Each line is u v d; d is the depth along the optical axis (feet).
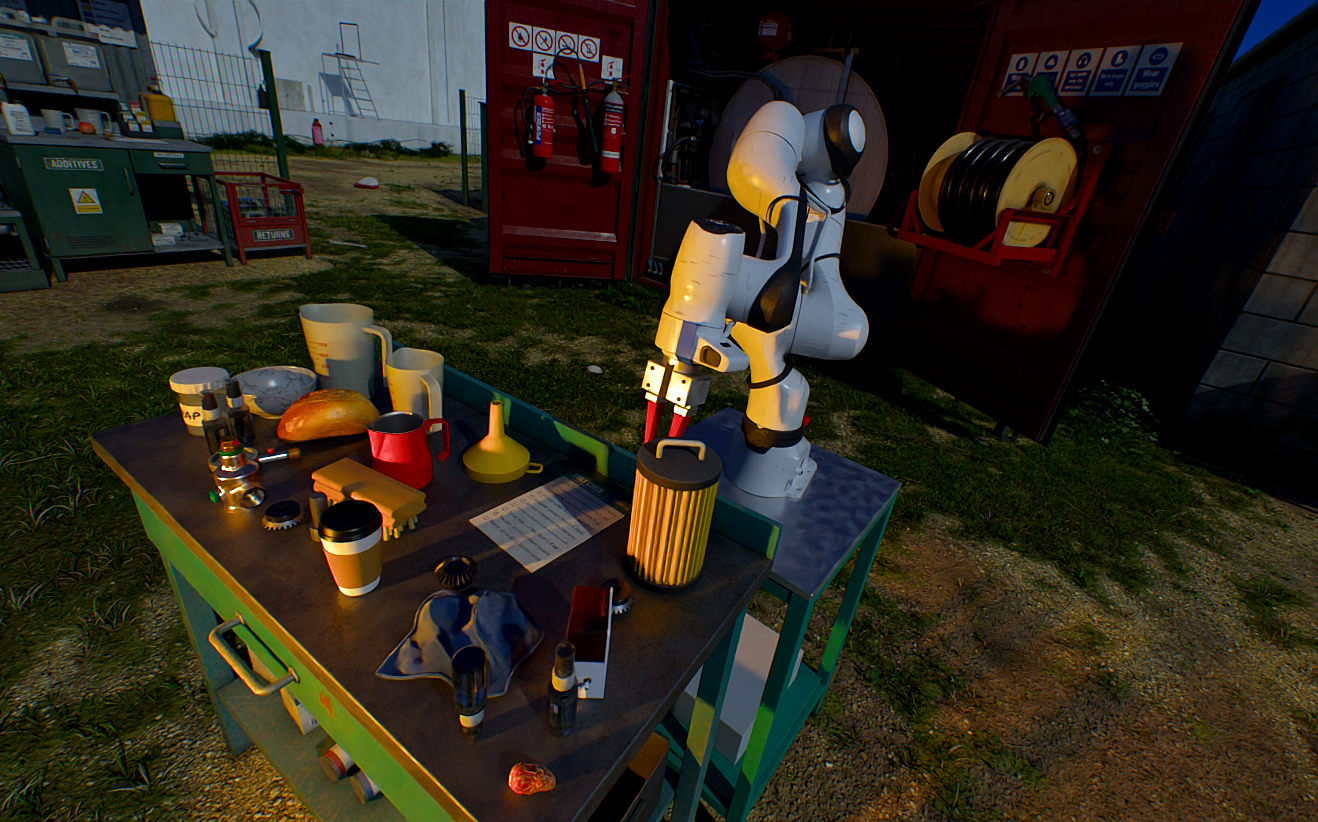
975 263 10.661
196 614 3.485
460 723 1.804
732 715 3.972
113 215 12.059
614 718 1.889
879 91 15.172
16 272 10.924
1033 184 8.389
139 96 13.025
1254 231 11.274
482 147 25.339
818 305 3.126
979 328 10.688
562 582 2.413
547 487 3.011
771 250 14.727
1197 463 11.118
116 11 12.494
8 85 11.045
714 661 2.990
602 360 11.840
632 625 2.253
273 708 3.697
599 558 2.577
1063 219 8.905
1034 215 8.602
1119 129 8.348
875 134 14.422
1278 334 10.177
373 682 1.890
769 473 3.514
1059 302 9.308
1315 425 10.271
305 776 3.360
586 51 13.398
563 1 12.727
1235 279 11.242
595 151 13.949
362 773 3.264
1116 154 8.328
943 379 11.542
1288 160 10.942
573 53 13.333
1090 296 8.763
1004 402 10.342
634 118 14.300
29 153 10.798
